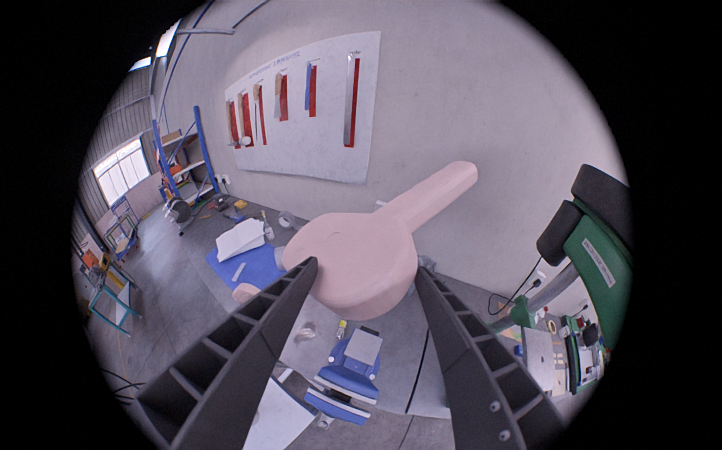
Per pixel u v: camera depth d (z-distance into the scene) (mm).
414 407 270
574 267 97
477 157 326
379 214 115
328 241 124
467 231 496
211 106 511
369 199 611
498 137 249
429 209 107
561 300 320
